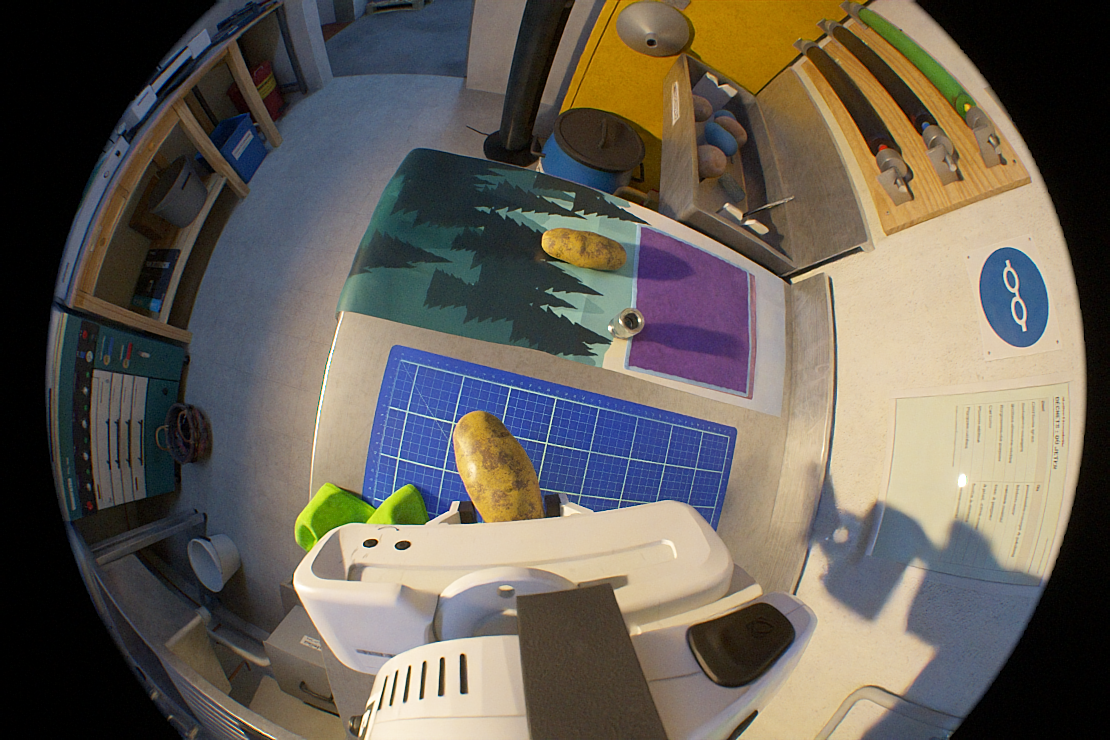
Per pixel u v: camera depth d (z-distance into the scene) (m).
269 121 0.746
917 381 0.245
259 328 0.945
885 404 0.295
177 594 0.466
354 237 1.086
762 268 0.455
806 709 0.202
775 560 0.387
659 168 1.009
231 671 0.380
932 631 0.101
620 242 0.383
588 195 0.377
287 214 0.985
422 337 0.315
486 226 0.339
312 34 0.543
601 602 0.055
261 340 0.947
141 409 0.451
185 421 0.744
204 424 0.775
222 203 0.837
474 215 0.336
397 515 0.269
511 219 0.348
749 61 0.442
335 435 0.282
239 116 0.561
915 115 0.115
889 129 0.206
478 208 0.338
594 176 0.776
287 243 0.989
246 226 0.909
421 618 0.082
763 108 0.516
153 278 0.517
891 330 0.293
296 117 0.959
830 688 0.193
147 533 0.327
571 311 0.359
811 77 0.337
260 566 0.845
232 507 0.835
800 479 0.393
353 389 0.291
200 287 0.817
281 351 0.978
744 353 0.418
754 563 0.415
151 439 0.514
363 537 0.129
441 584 0.106
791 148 0.450
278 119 0.916
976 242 0.122
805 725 0.180
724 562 0.108
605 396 0.360
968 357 0.162
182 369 0.774
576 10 0.720
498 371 0.331
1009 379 0.089
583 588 0.060
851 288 0.368
